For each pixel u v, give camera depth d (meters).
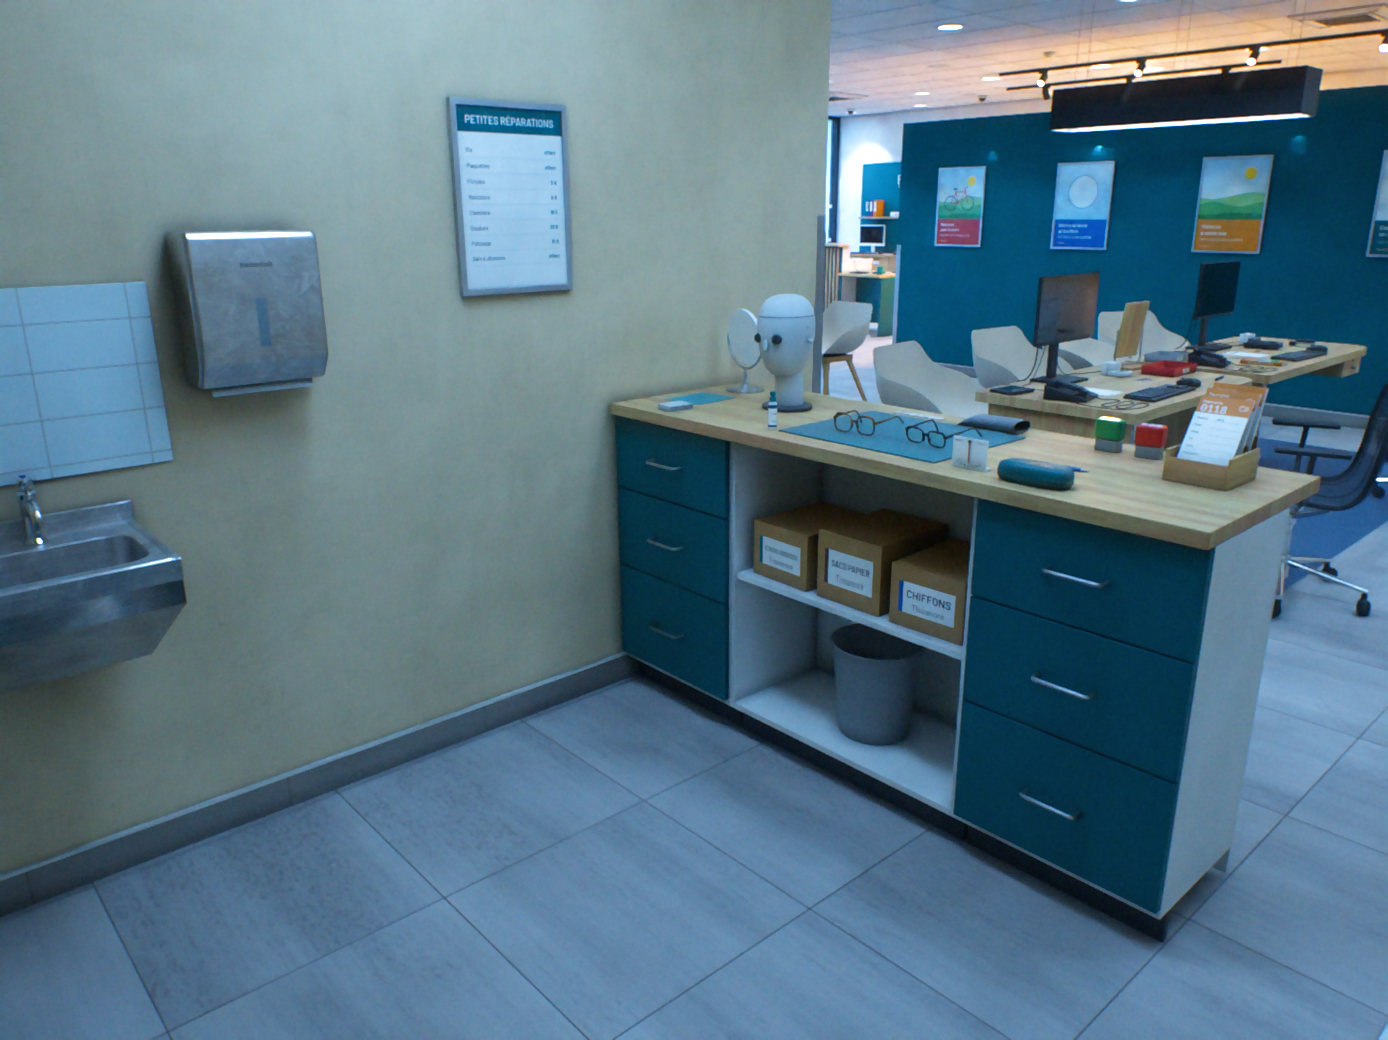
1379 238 6.905
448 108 2.567
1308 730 3.035
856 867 2.415
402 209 2.551
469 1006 1.997
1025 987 2.037
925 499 2.786
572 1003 2.003
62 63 2.014
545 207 2.814
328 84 2.366
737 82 3.198
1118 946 2.148
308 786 2.700
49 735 2.257
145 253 2.185
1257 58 8.643
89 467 2.192
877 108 13.949
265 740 2.603
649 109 2.993
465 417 2.797
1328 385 7.325
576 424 3.057
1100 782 2.114
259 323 2.250
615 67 2.884
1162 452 2.359
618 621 3.341
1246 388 2.186
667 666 3.186
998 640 2.235
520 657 3.100
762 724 3.004
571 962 2.113
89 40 2.036
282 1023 1.956
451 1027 1.945
